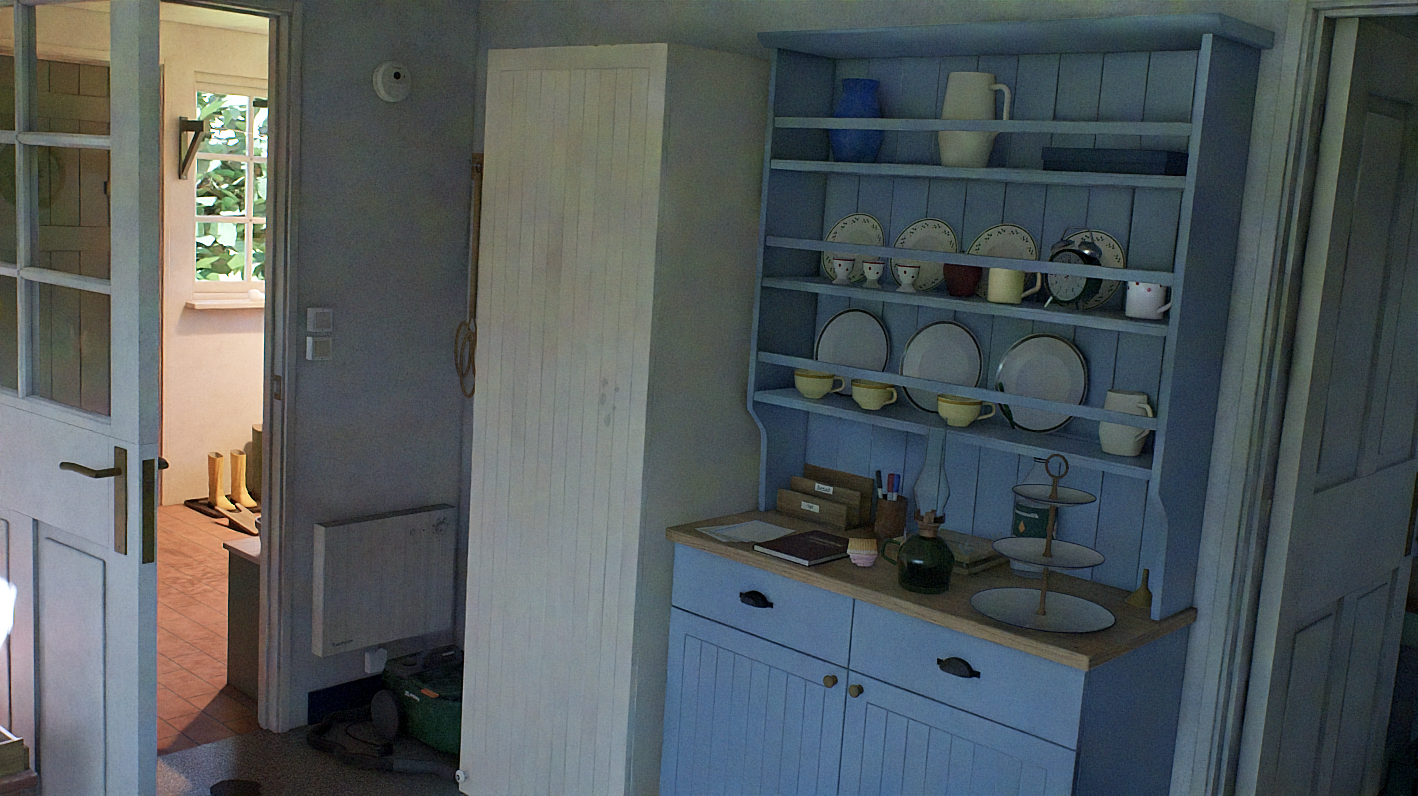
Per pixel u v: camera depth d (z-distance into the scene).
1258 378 2.451
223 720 3.874
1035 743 2.340
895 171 2.718
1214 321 2.442
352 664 3.969
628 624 2.938
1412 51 2.649
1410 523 3.146
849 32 2.733
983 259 2.593
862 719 2.598
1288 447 2.534
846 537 2.923
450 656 3.933
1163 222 2.549
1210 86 2.279
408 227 3.884
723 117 2.894
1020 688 2.353
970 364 2.842
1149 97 2.552
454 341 4.065
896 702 2.540
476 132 3.992
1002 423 2.791
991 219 2.803
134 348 2.448
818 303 3.133
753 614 2.776
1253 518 2.510
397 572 3.938
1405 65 2.630
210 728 3.814
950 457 2.911
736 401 3.067
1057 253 2.532
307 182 3.626
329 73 3.626
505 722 3.265
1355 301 2.639
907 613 2.484
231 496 6.304
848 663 2.616
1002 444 2.589
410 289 3.921
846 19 3.040
